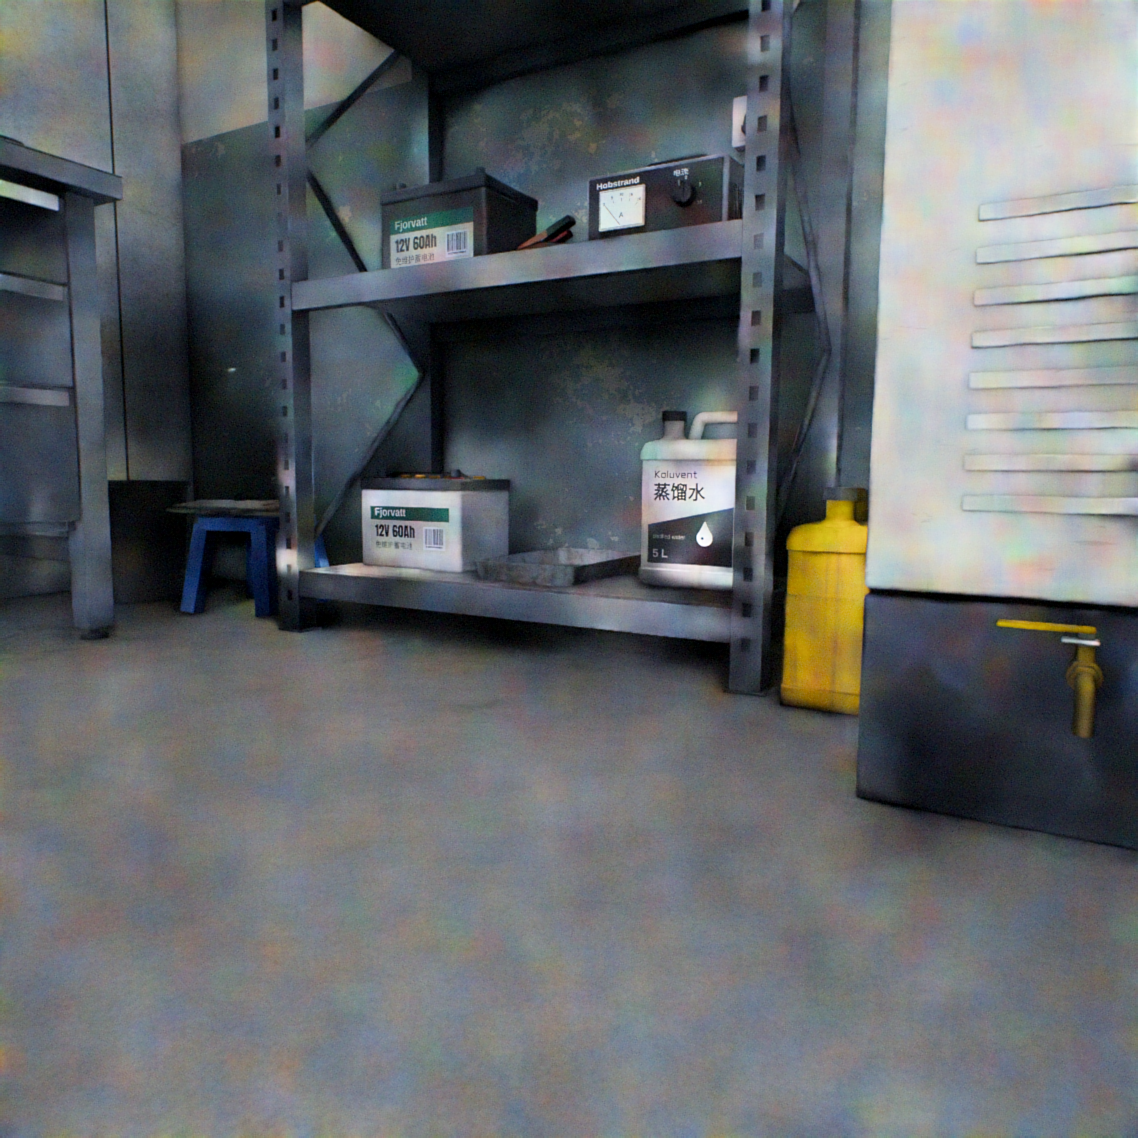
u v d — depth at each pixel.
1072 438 0.714
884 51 1.485
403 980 0.529
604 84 1.746
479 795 0.832
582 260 1.289
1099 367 0.697
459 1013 0.497
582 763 0.926
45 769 0.893
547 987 0.523
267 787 0.848
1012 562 0.744
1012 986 0.528
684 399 1.723
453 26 1.686
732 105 1.622
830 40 1.466
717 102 1.636
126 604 1.977
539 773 0.894
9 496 1.421
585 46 1.705
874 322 1.533
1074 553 0.721
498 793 0.838
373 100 2.039
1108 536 0.708
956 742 0.780
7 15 1.985
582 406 1.837
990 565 0.753
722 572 1.391
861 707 0.820
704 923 0.599
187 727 1.042
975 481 0.753
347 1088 0.436
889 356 0.778
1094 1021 0.495
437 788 0.849
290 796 0.825
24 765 0.905
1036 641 0.741
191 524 2.488
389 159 2.031
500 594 1.418
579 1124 0.414
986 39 0.719
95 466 1.544
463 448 2.001
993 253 0.726
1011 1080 0.446
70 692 1.200
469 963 0.548
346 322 2.143
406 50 1.784
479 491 1.667
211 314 2.382
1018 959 0.558
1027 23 0.703
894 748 0.808
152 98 2.304
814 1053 0.466
